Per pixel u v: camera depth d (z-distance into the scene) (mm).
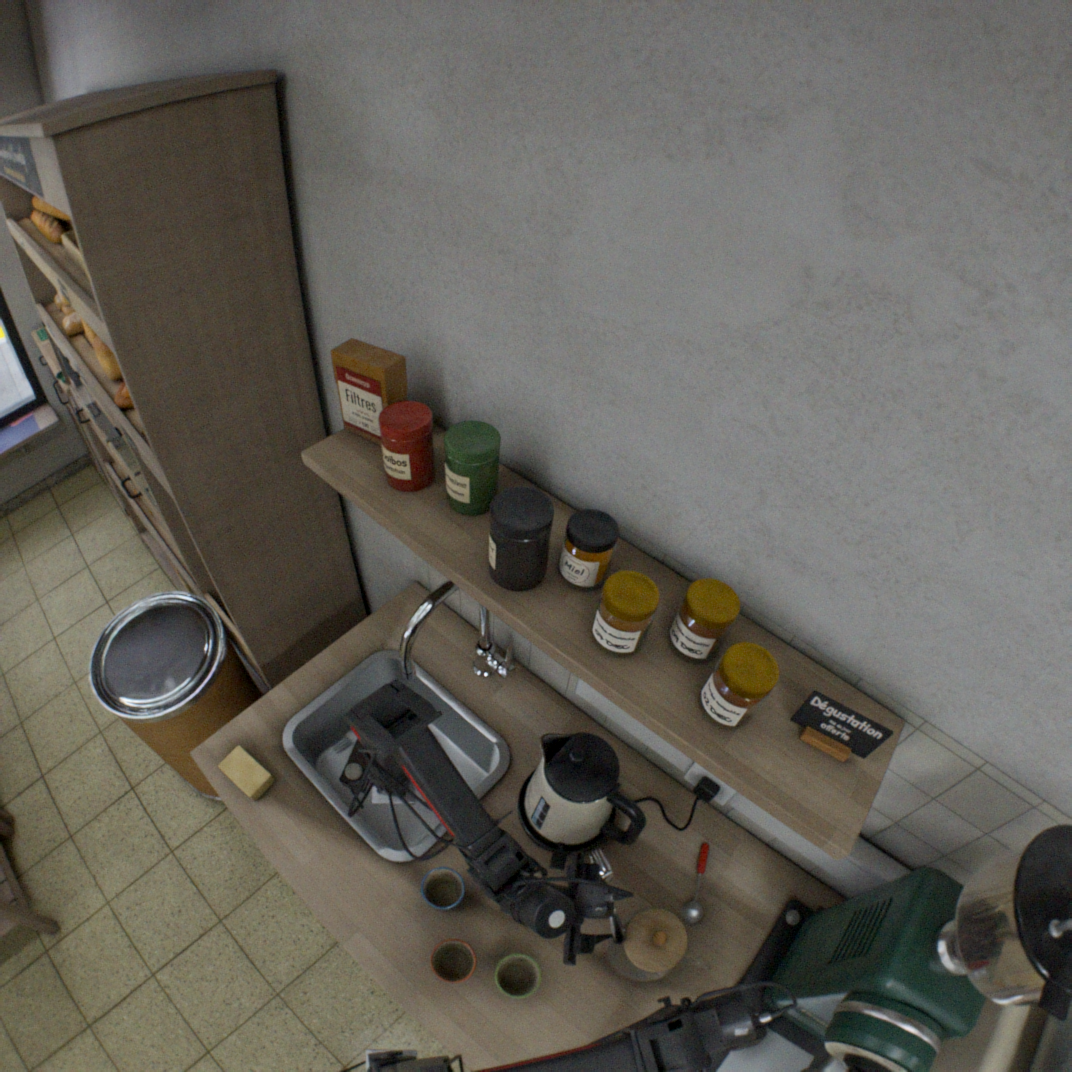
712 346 570
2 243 1964
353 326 995
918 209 369
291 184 891
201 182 754
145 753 1851
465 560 763
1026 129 278
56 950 1301
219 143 738
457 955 825
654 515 756
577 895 713
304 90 739
